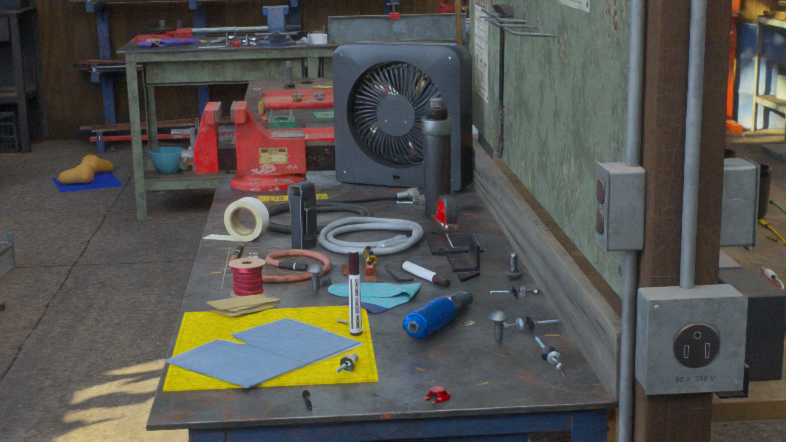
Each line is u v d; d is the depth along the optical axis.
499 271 2.239
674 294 1.439
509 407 1.622
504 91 2.561
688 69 1.399
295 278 2.194
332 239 2.432
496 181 2.575
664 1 1.388
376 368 1.770
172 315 4.737
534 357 1.801
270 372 1.738
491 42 2.711
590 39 1.780
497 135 2.676
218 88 8.602
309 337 1.880
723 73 1.414
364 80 2.933
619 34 1.617
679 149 1.433
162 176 6.251
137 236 5.936
